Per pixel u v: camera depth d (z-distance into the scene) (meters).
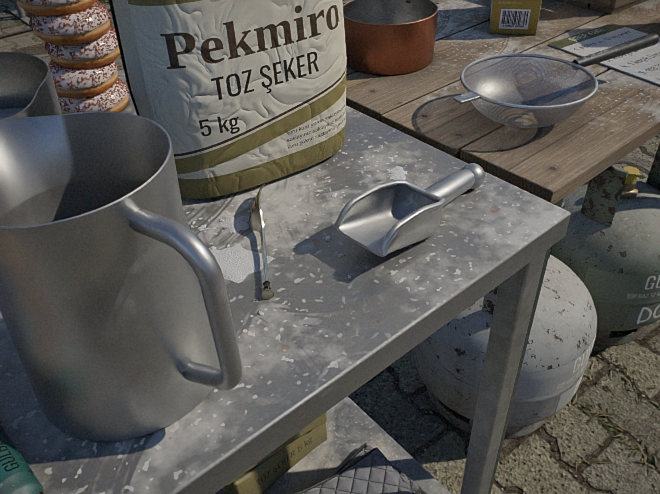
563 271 1.172
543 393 1.111
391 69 0.854
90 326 0.324
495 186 0.589
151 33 0.483
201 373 0.363
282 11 0.514
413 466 0.982
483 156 0.673
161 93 0.514
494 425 0.736
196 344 0.379
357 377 0.430
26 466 0.350
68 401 0.358
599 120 0.728
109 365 0.341
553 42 0.927
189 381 0.382
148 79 0.511
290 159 0.603
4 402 0.408
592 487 1.170
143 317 0.337
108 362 0.340
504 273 0.514
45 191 0.387
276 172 0.603
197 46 0.493
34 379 0.363
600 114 0.740
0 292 0.321
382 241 0.473
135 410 0.366
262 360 0.427
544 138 0.699
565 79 0.825
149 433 0.380
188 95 0.515
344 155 0.650
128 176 0.397
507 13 0.950
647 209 1.291
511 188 0.585
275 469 0.944
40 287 0.305
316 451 1.012
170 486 0.354
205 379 0.359
